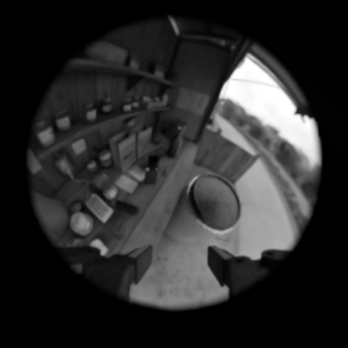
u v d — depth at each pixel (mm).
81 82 214
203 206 462
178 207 581
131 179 562
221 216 433
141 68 483
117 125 653
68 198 300
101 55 146
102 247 210
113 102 489
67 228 201
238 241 1032
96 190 420
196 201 463
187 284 512
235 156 1771
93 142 498
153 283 477
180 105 1009
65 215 225
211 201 498
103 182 437
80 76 189
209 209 455
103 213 308
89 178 449
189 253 855
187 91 875
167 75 667
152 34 278
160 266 665
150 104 689
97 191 419
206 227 397
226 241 1031
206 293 403
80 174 436
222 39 355
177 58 643
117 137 484
